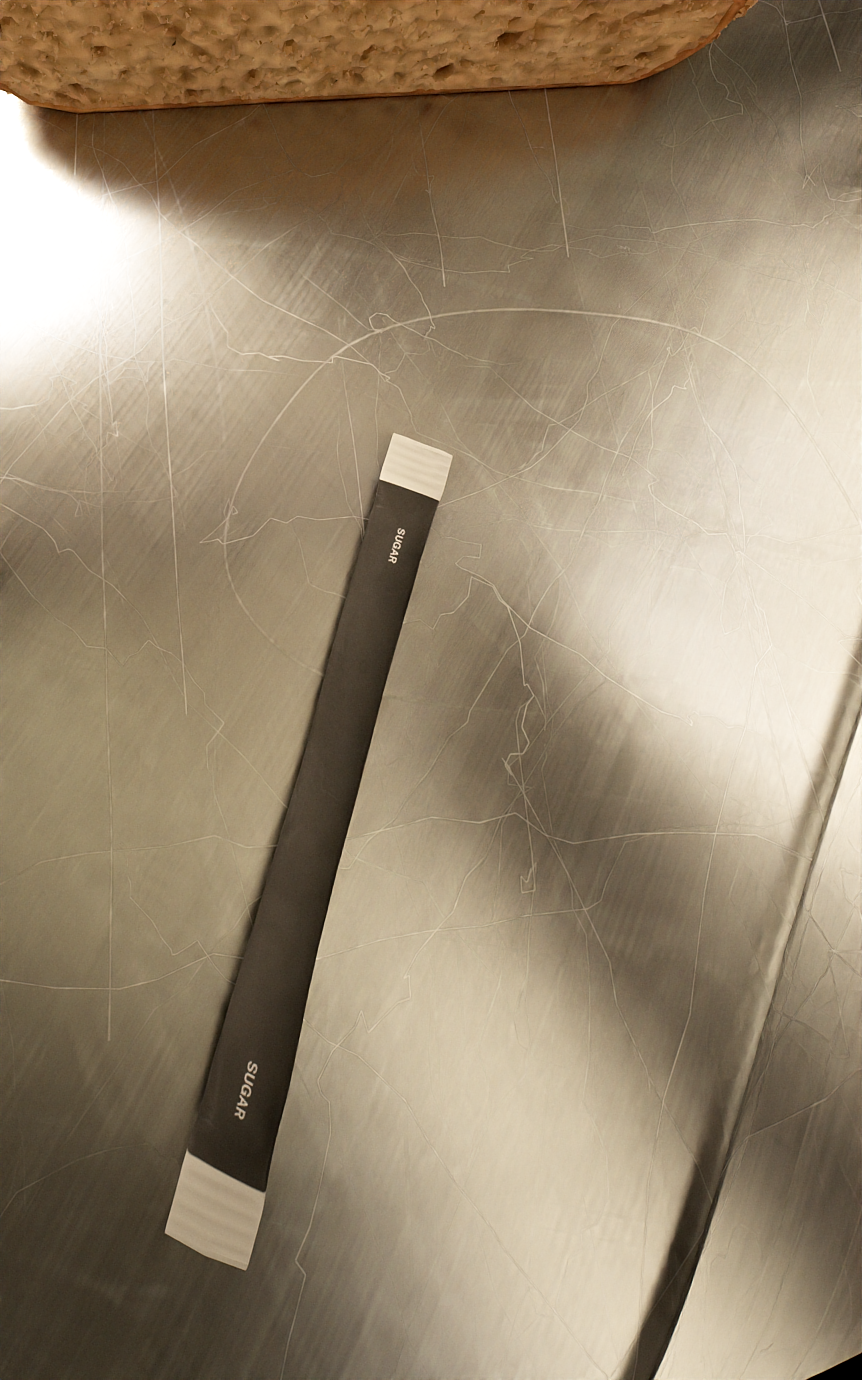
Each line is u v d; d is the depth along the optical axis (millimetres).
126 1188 108
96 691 127
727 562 135
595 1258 106
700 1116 111
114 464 140
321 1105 110
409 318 150
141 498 138
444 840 121
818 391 146
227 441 142
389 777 123
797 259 155
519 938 117
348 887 119
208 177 160
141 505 137
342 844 116
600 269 154
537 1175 109
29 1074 111
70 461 140
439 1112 110
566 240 156
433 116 166
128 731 125
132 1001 114
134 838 120
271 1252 106
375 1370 102
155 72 153
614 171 162
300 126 164
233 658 129
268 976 110
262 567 134
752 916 118
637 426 143
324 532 136
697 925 118
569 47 154
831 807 121
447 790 123
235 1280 105
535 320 150
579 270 154
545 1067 112
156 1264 105
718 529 137
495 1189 108
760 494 139
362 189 159
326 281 152
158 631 130
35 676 128
